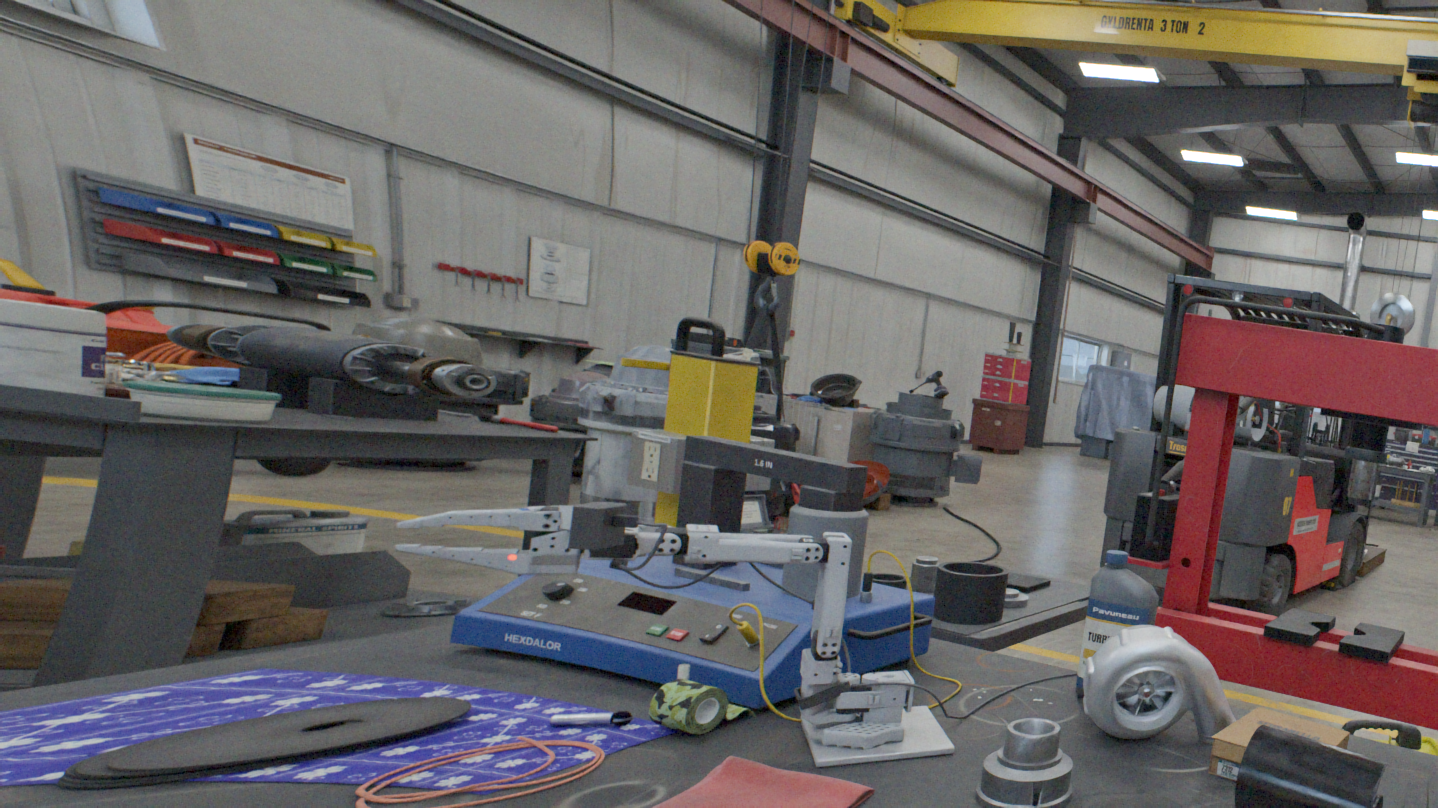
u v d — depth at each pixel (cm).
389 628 299.9
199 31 741.3
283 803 88.2
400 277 786.6
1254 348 188.7
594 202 883.6
